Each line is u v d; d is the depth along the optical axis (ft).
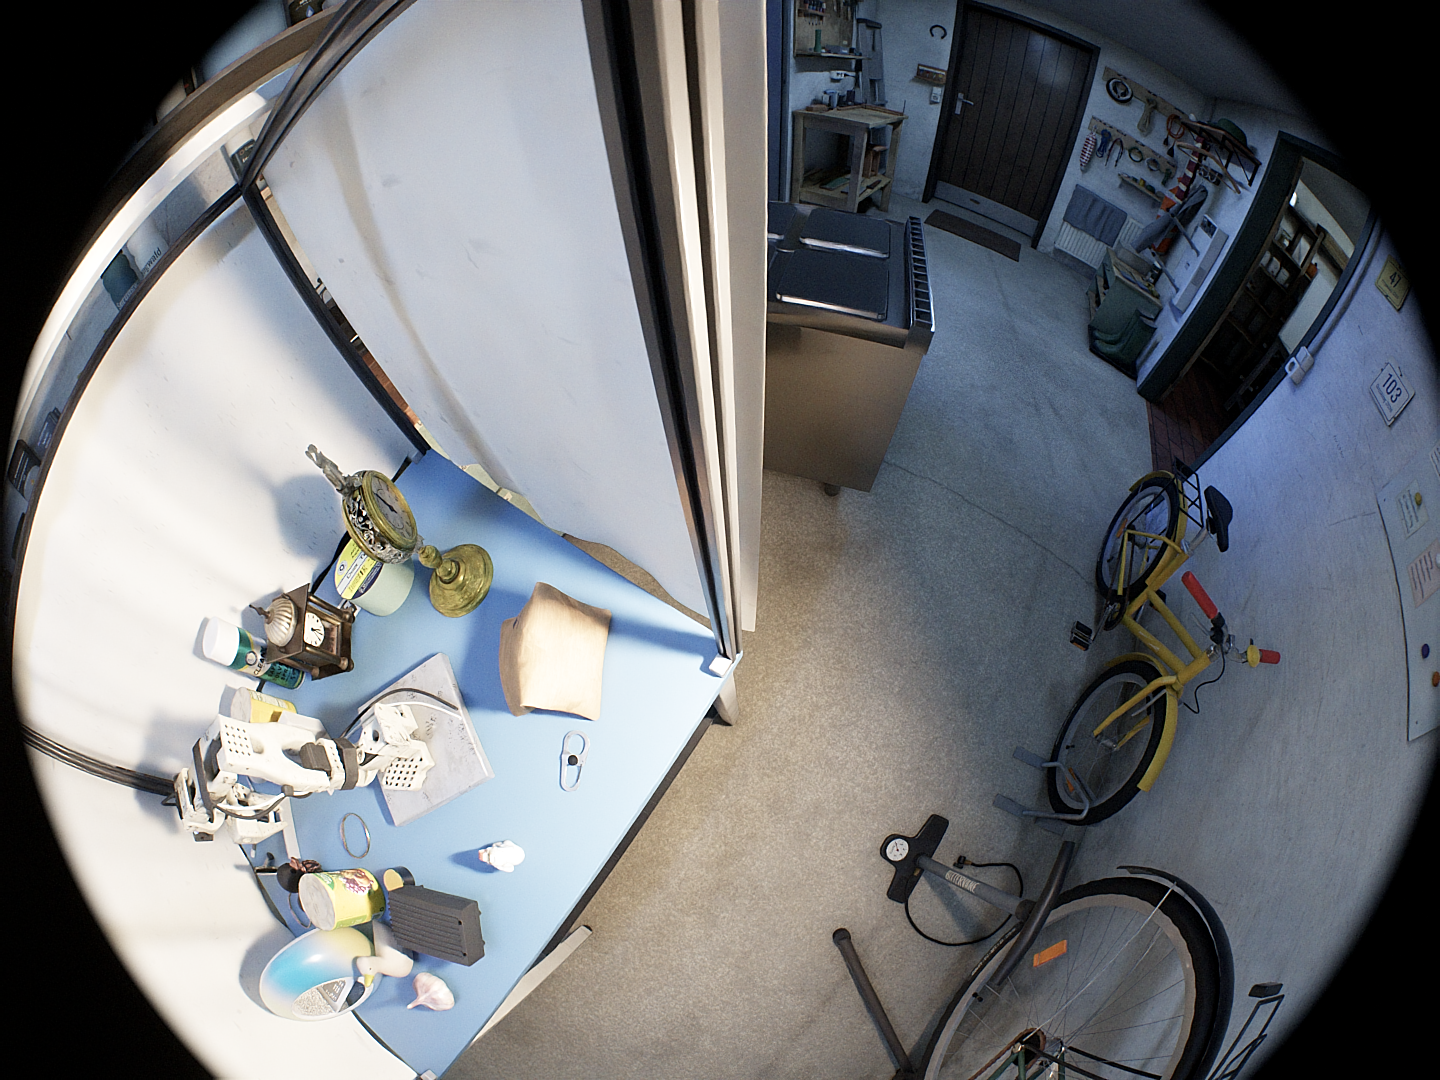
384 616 1.698
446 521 1.902
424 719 1.448
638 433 0.807
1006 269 7.624
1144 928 1.645
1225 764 1.852
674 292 0.327
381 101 0.294
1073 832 3.259
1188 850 1.755
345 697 1.526
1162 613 2.836
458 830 1.319
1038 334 6.528
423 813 1.302
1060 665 4.058
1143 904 1.166
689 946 3.081
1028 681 4.017
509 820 1.351
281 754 0.834
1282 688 1.510
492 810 1.363
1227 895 1.068
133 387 0.434
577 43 0.209
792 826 3.578
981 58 4.902
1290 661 1.505
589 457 1.081
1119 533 4.243
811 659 4.240
